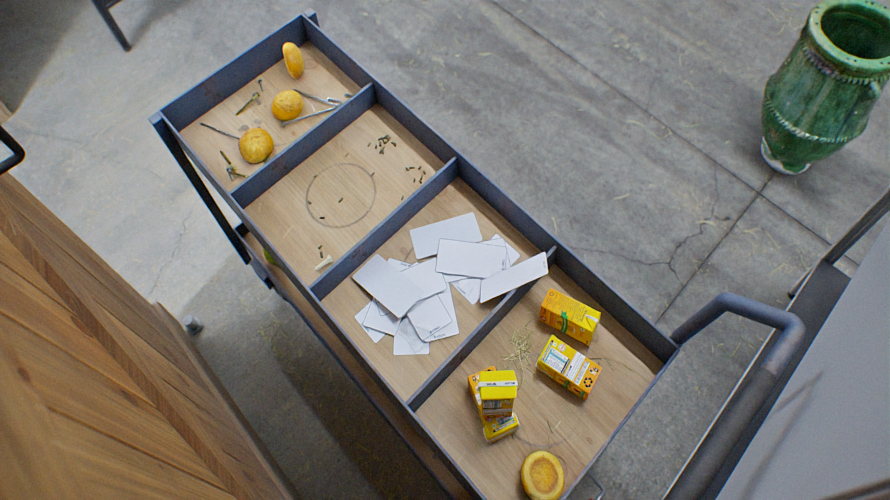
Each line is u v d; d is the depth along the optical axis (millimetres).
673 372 1710
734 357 1727
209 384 1535
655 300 1820
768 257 1882
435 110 2211
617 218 1966
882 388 526
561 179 2047
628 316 1038
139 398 869
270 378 1730
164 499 664
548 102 2217
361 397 1697
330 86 1377
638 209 1981
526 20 2435
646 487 1562
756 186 2014
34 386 509
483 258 1143
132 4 2544
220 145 1301
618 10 2452
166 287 1882
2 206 843
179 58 2378
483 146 2124
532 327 1079
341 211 1210
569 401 1012
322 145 1289
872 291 790
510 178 2053
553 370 999
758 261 1876
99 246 1961
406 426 1421
